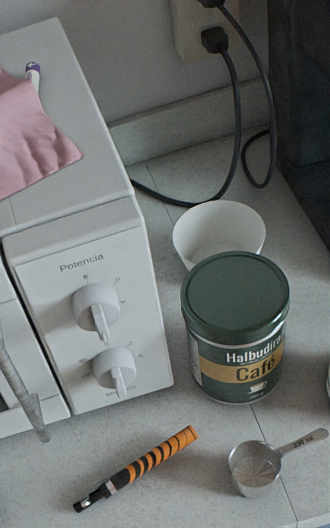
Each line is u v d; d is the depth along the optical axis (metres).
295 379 0.693
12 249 0.522
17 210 0.539
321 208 0.747
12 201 0.546
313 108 0.711
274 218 0.803
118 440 0.711
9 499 0.710
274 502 0.636
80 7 0.723
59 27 0.664
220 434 0.685
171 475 0.677
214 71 0.822
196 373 0.693
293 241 0.779
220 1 0.669
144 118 0.848
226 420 0.690
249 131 0.888
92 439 0.719
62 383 0.667
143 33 0.763
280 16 0.644
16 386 0.580
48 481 0.709
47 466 0.717
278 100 0.742
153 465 0.670
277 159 0.819
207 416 0.698
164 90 0.835
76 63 0.624
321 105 0.709
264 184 0.791
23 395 0.594
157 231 0.839
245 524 0.633
